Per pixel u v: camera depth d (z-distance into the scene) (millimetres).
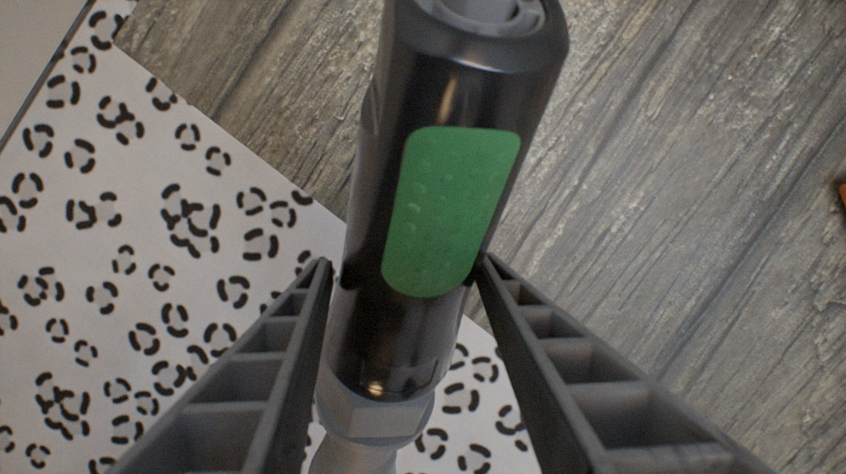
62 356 389
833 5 328
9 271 386
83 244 380
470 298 363
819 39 330
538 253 356
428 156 97
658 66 339
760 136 339
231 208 369
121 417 391
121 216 375
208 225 371
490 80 85
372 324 138
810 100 334
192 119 365
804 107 335
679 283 351
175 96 364
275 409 79
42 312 387
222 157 366
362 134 107
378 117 101
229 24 356
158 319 381
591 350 98
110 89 367
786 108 336
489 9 88
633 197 348
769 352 352
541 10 94
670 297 353
